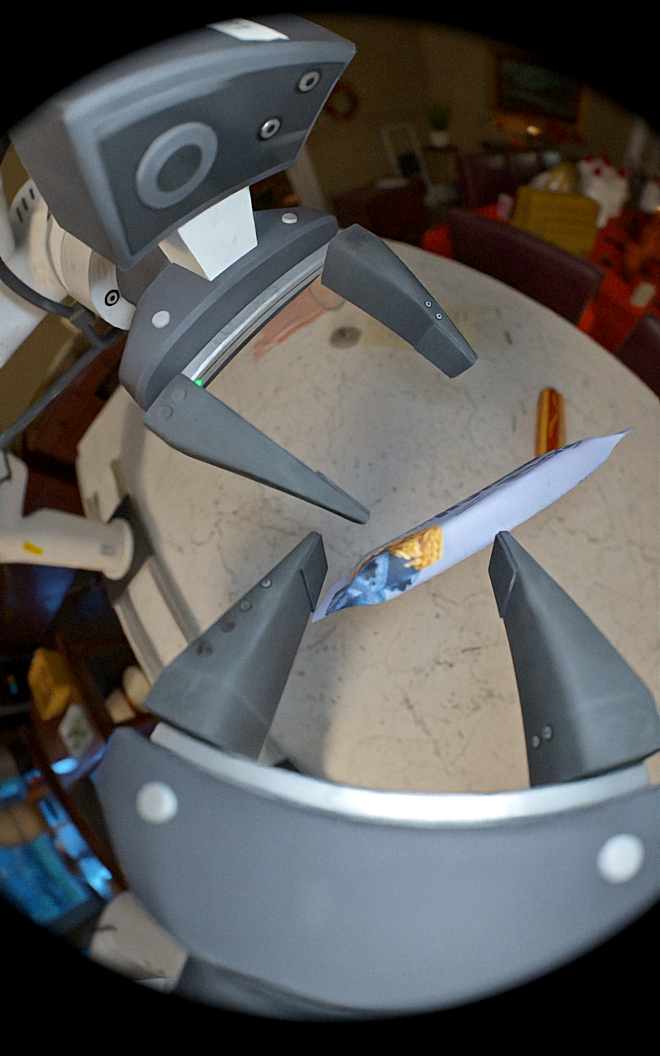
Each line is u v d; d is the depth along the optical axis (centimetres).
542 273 39.9
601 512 30.4
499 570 8.3
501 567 8.1
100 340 9.9
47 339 96.4
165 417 7.2
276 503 43.7
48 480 115.7
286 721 35.8
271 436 46.8
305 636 38.1
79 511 146.5
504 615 7.7
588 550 30.1
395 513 38.7
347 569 38.7
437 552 9.1
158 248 5.9
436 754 29.5
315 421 45.2
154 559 47.3
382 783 30.1
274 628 6.9
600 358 34.0
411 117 88.6
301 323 50.2
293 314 51.9
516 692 28.9
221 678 5.0
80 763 59.2
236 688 5.0
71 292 6.7
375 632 35.9
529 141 82.7
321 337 49.5
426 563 9.1
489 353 40.0
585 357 34.9
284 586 7.8
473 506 9.3
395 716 32.5
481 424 38.0
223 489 47.1
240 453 7.9
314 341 49.7
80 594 180.2
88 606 174.3
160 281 6.2
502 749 27.2
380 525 38.9
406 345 44.2
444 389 40.7
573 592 29.7
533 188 36.0
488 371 39.4
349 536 39.7
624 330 44.9
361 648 35.9
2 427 101.3
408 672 33.5
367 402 43.6
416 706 32.1
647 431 29.4
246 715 5.2
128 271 6.4
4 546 23.1
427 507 37.7
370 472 40.9
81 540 36.9
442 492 37.6
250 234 6.1
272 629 6.8
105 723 66.8
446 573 35.2
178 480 50.7
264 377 50.7
